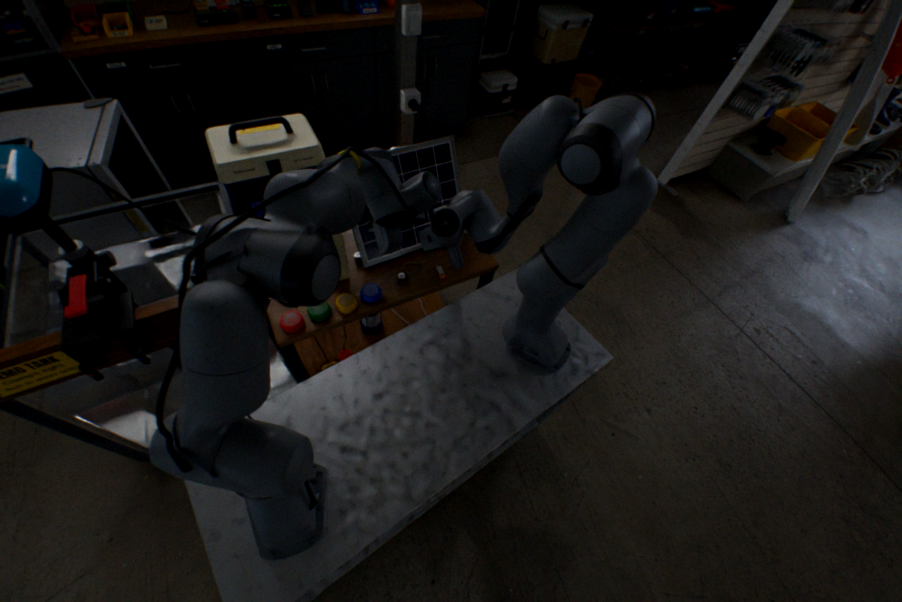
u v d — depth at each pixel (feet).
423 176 2.759
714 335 7.315
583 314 7.305
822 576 5.084
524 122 2.247
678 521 5.345
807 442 6.216
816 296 8.205
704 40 14.966
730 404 6.489
